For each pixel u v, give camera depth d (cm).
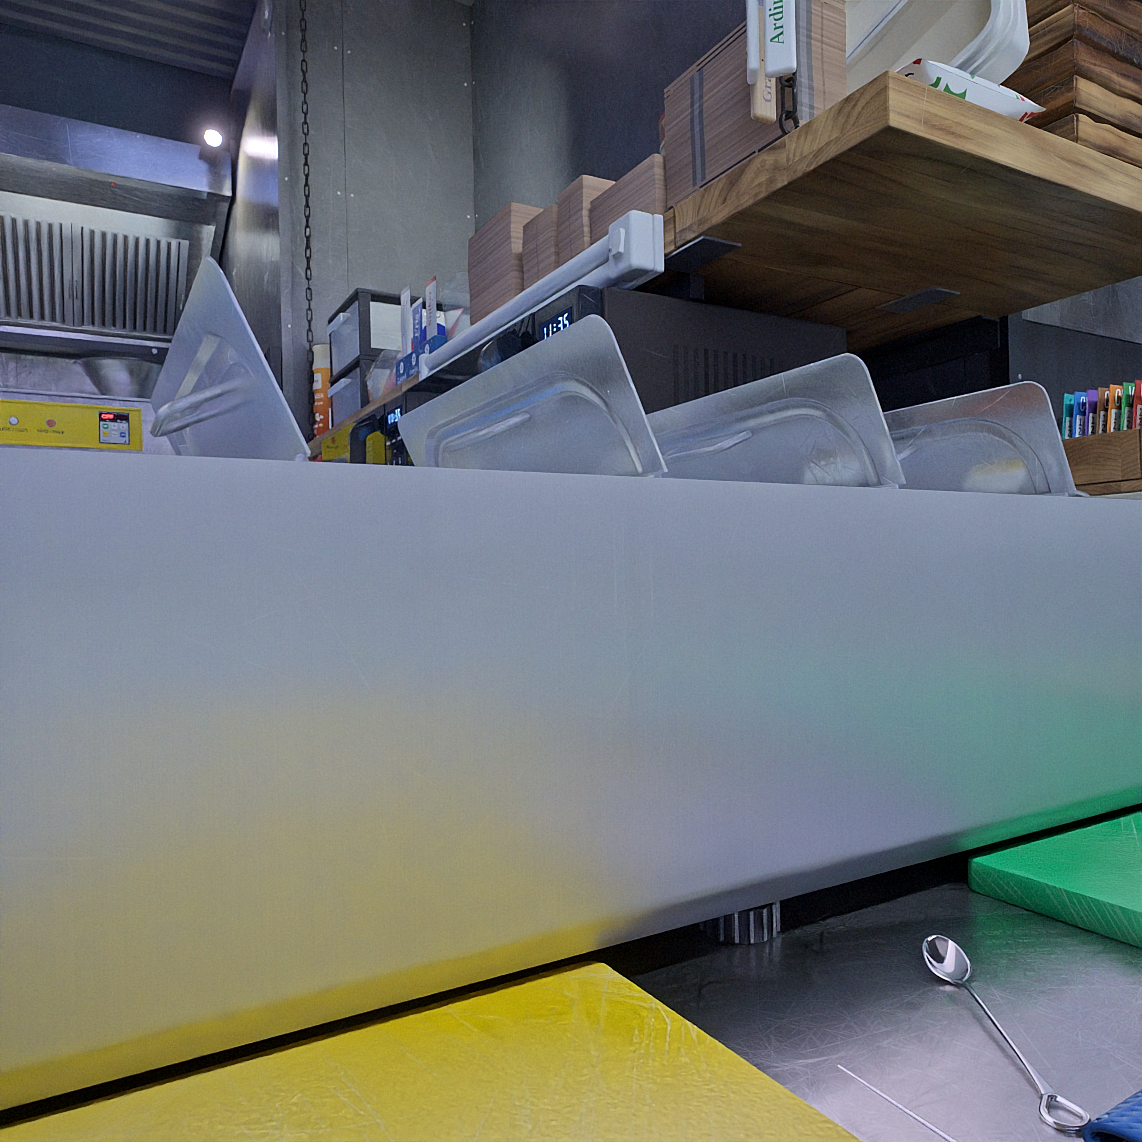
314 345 253.6
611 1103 30.5
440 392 125.3
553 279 108.0
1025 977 43.4
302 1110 30.5
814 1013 40.4
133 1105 31.0
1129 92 88.7
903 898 54.3
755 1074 32.0
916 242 92.5
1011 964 44.9
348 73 259.7
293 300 250.8
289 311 250.0
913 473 73.1
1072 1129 31.3
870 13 100.0
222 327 37.1
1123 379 134.5
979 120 73.7
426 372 148.5
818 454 58.4
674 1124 29.2
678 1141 28.3
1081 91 84.1
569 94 224.7
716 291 107.0
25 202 338.1
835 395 54.3
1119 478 86.4
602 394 45.7
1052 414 60.8
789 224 87.0
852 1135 28.4
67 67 291.4
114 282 373.6
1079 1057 36.2
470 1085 31.7
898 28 90.0
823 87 84.0
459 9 277.7
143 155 301.3
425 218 271.0
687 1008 41.1
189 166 308.6
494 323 124.0
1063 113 85.2
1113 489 86.9
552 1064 33.0
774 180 79.4
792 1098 30.5
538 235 126.1
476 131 276.5
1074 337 128.2
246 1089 31.8
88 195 337.7
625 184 106.7
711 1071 32.3
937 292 108.3
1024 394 61.7
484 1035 35.2
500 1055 33.7
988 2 81.8
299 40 252.7
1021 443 64.2
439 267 273.1
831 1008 40.8
